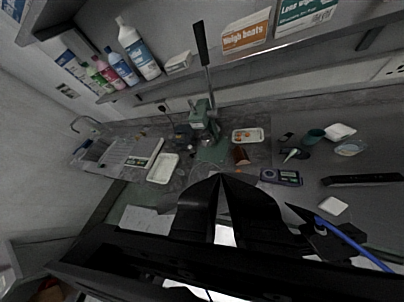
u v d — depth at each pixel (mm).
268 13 285
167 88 727
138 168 851
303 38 269
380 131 455
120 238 58
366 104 526
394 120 459
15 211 1060
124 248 55
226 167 605
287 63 471
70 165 1295
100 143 1451
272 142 591
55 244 1312
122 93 592
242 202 61
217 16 399
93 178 1586
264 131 644
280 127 622
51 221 1268
